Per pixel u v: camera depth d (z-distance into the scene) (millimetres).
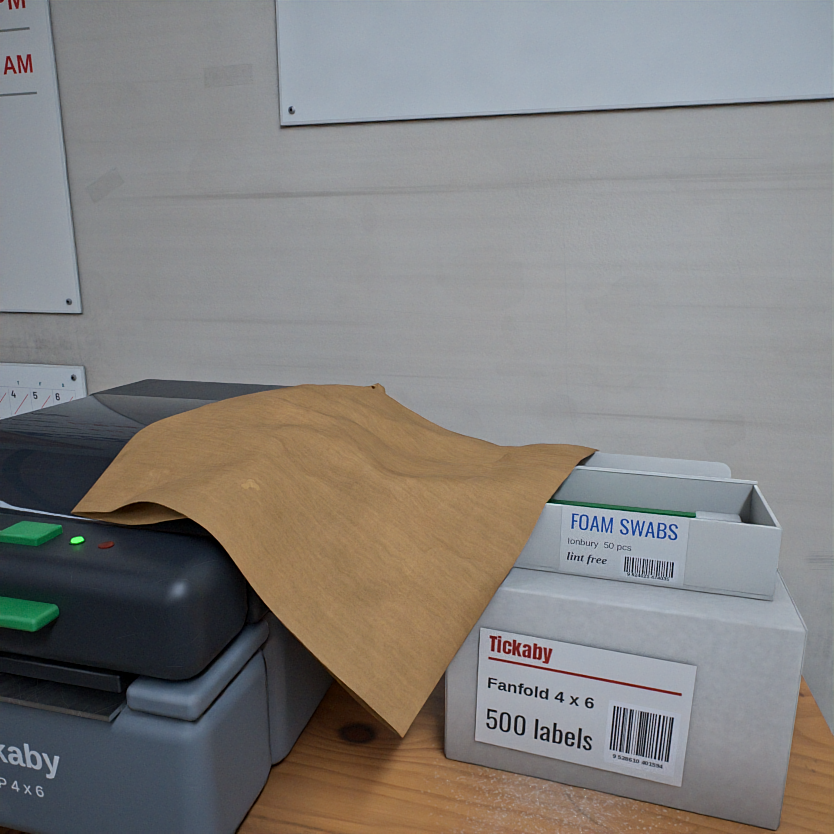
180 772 280
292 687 365
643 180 537
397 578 321
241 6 585
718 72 505
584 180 548
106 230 664
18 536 296
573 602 334
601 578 354
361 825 332
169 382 523
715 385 557
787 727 316
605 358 574
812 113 500
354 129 584
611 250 554
